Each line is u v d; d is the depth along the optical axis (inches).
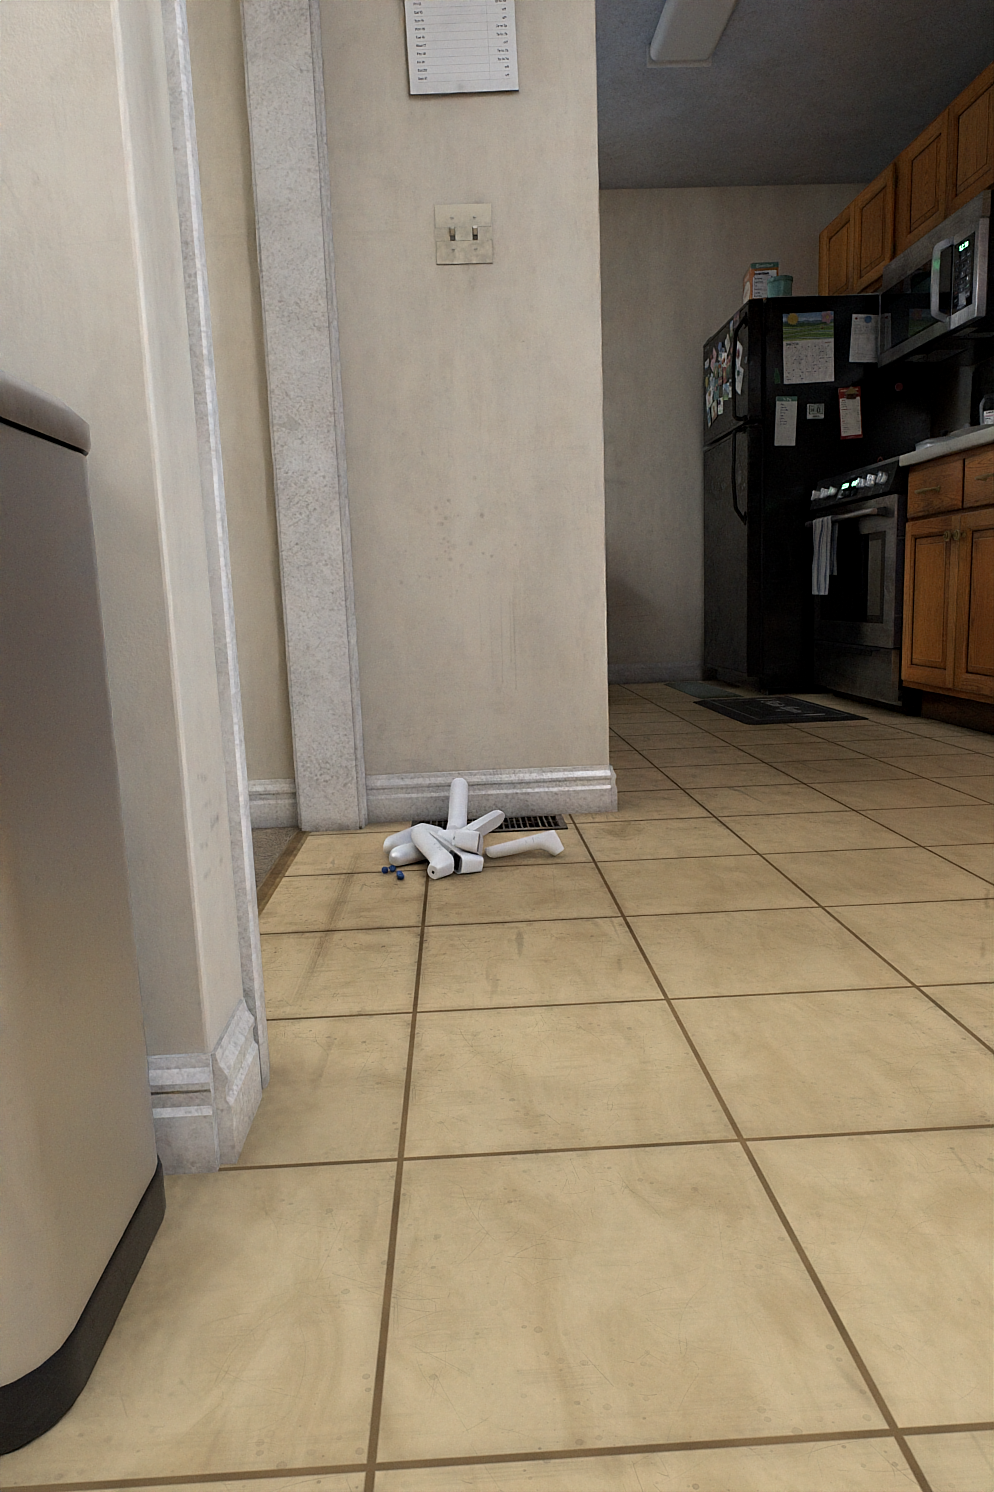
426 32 74.60
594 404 79.94
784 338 159.26
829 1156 32.72
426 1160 33.38
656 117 158.65
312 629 79.06
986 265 127.48
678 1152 33.29
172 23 32.51
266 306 75.00
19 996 21.90
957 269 132.23
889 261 158.35
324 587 78.56
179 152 33.14
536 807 84.61
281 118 72.94
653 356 191.60
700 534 197.47
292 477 77.10
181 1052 32.99
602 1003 45.55
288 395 76.10
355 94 75.55
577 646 83.06
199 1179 32.78
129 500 30.06
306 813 81.47
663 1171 32.23
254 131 73.01
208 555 35.31
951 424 165.40
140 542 30.27
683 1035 41.98
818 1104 36.01
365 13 74.68
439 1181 32.15
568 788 84.53
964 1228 28.85
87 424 27.08
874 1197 30.46
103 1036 26.55
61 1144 23.58
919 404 161.79
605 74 144.85
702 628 200.54
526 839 70.55
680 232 188.13
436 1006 45.92
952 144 137.42
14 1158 21.90
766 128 163.92
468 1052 41.17
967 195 134.10
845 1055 39.66
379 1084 38.74
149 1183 29.73
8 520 22.19
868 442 162.46
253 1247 29.20
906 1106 35.65
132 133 28.76
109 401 29.57
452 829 75.60
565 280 78.32
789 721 135.32
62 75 28.11
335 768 80.95
